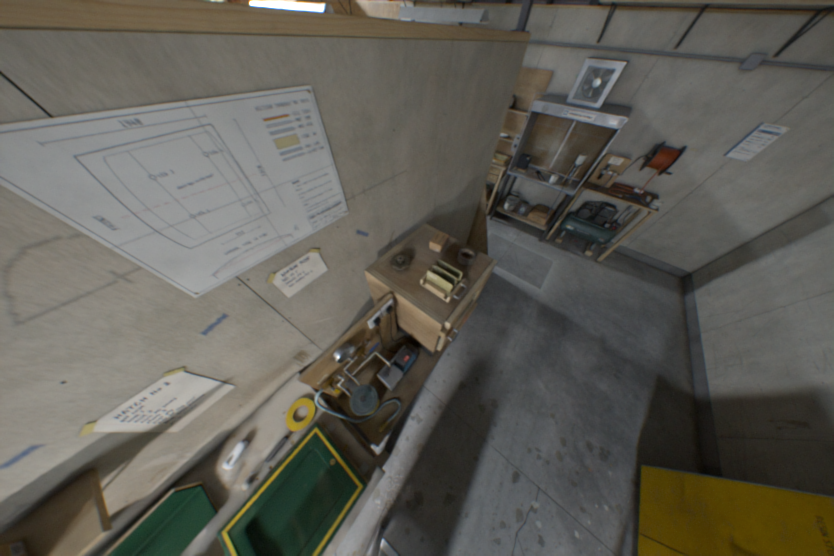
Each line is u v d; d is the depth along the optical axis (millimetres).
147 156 406
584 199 3164
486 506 1469
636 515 1478
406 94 814
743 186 2214
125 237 436
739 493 1095
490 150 1804
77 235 390
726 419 1702
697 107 2094
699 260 2789
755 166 2097
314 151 648
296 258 801
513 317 2459
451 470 1579
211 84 424
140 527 726
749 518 1023
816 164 1900
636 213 2840
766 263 2118
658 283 2929
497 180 3295
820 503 887
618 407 1909
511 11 2459
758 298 2000
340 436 1025
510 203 3401
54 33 292
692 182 2412
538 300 2636
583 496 1525
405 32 684
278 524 809
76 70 316
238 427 1027
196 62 396
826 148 1828
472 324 2374
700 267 2826
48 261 380
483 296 2632
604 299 2699
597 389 1998
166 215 467
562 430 1776
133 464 707
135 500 787
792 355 1578
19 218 339
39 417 473
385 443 1661
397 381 1161
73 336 451
